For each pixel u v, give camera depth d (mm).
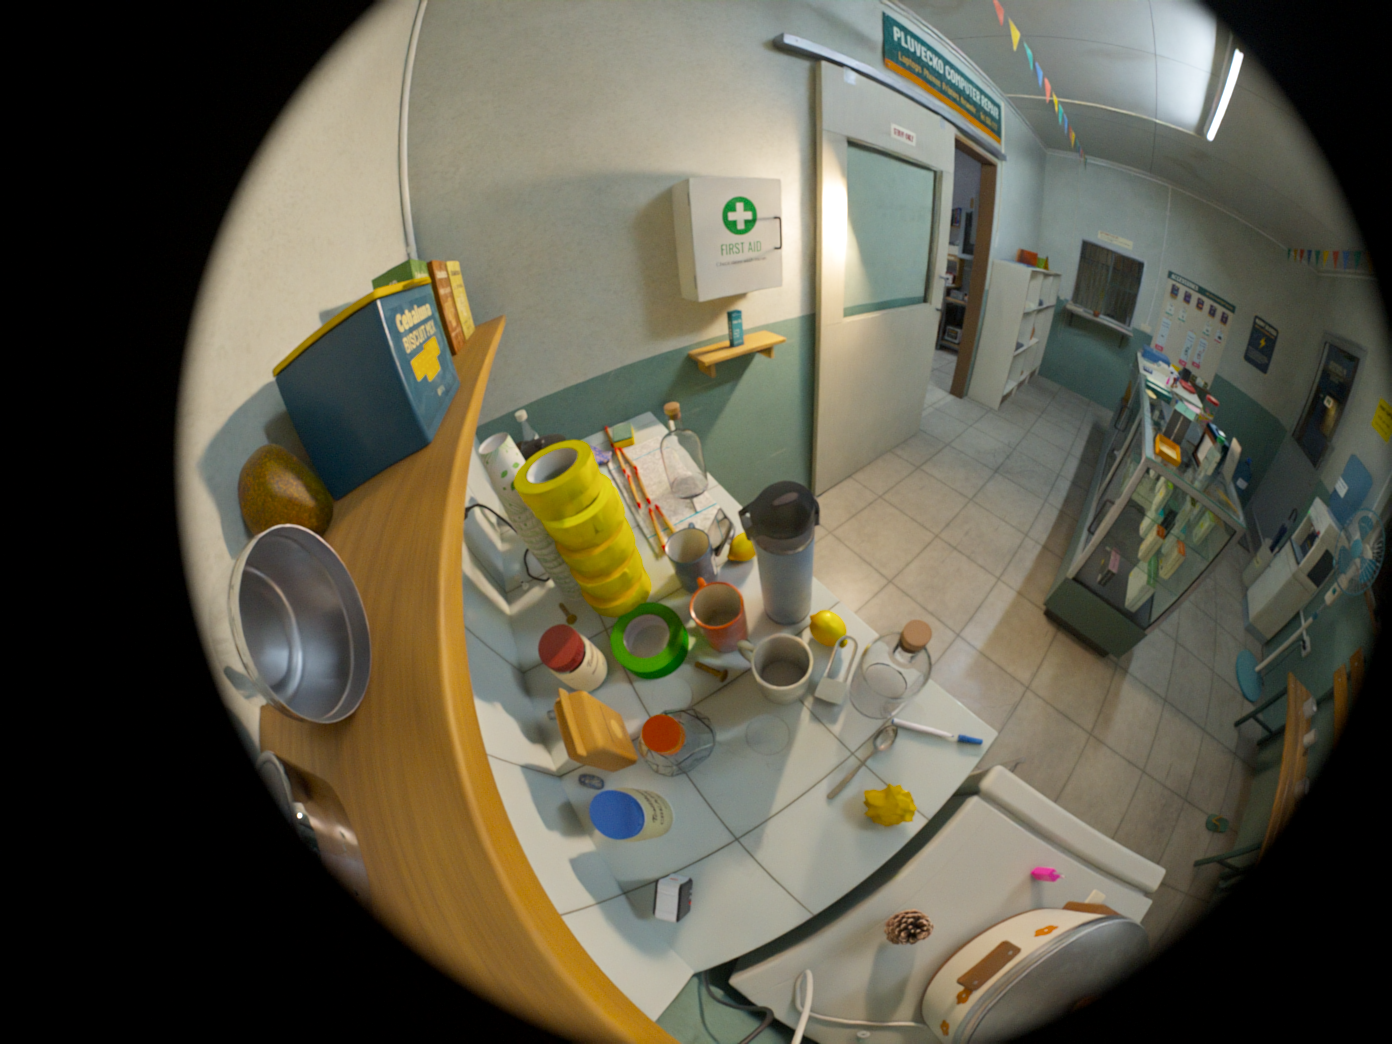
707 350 1114
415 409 160
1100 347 2745
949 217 1567
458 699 65
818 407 1616
